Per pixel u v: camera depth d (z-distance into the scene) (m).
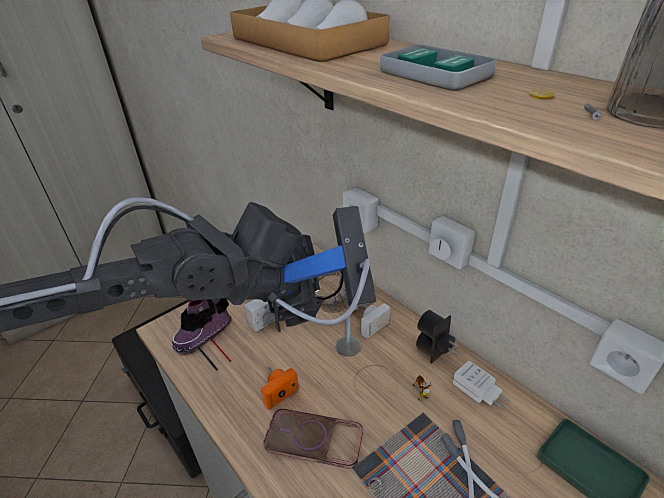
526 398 0.777
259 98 1.069
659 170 0.326
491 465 0.685
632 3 0.453
